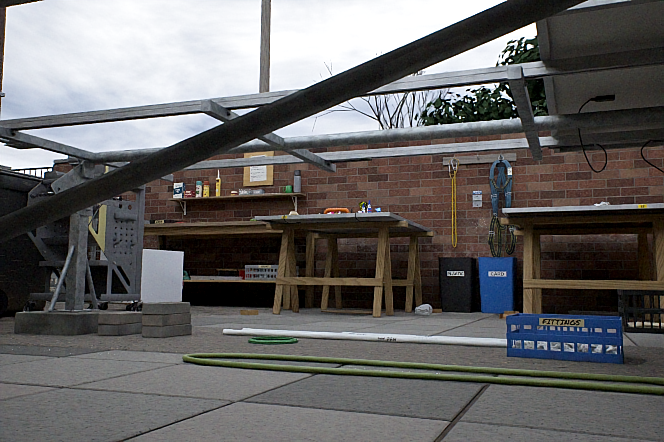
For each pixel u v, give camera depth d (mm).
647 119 2224
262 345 2441
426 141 6505
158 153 314
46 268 4492
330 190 6840
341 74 283
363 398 1350
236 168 7296
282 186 7056
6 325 3517
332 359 1938
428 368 1819
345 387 1490
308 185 6941
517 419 1162
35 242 4429
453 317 4931
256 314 4933
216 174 7386
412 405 1280
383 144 6672
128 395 1367
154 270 5537
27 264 4541
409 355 2142
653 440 1037
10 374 1666
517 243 6076
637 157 5775
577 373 1683
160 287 5589
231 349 2276
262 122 295
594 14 1619
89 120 2490
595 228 5381
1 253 4336
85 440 974
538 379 1553
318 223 5180
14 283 4445
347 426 1084
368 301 6557
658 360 2145
